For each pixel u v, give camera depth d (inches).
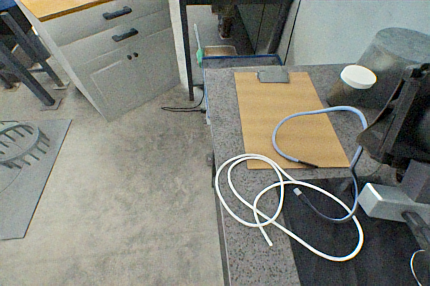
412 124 6.96
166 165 54.89
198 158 56.42
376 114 20.24
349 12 30.17
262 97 20.99
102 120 63.13
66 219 46.33
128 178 52.44
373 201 7.41
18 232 44.12
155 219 46.89
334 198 14.97
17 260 41.55
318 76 23.42
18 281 39.59
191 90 65.24
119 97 59.43
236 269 12.43
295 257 12.82
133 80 59.27
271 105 20.36
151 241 44.27
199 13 90.50
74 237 44.27
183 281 40.36
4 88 69.46
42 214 46.79
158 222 46.54
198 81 64.20
